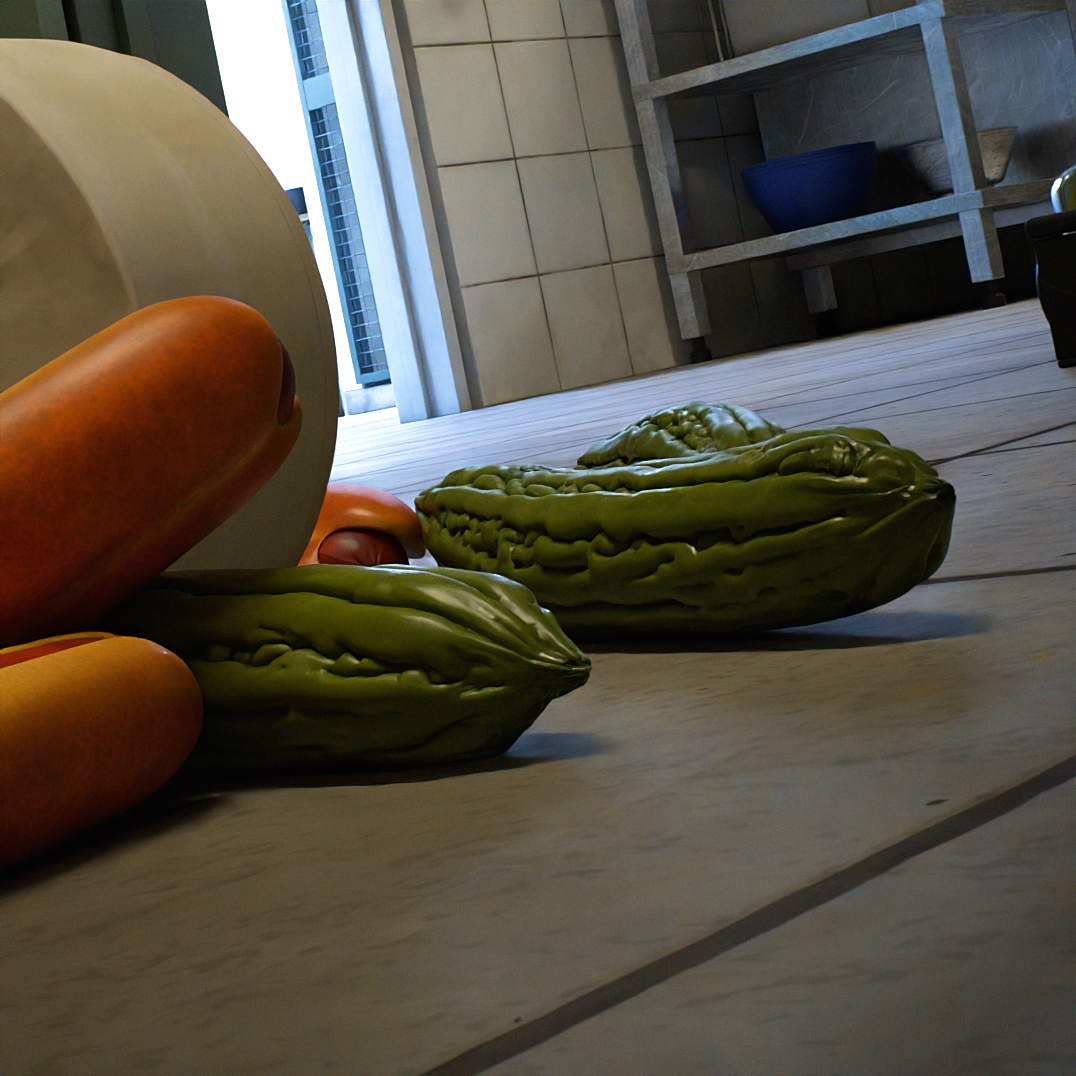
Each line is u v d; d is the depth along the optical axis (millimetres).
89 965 294
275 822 370
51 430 400
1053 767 298
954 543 572
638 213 4493
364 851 332
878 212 4162
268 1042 241
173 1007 264
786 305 4768
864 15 4345
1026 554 522
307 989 260
